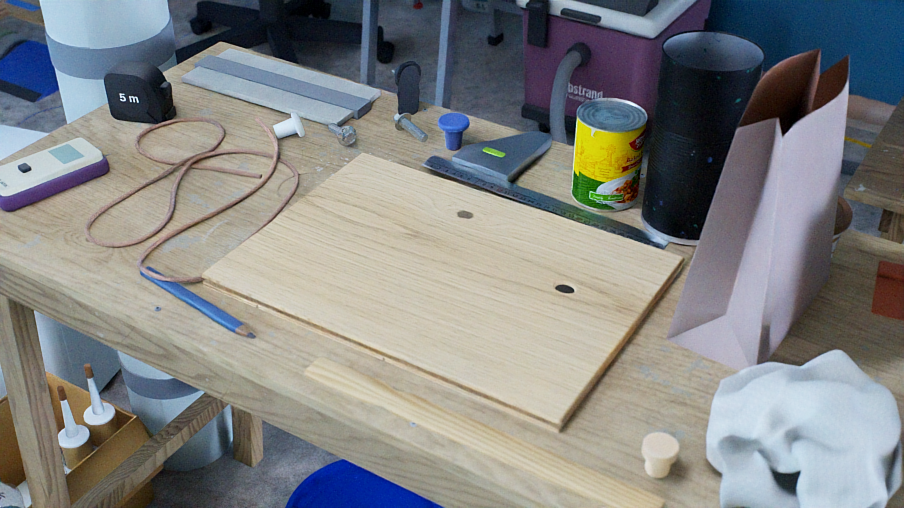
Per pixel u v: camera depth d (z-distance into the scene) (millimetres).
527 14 2739
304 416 1031
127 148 1347
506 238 1167
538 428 960
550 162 1321
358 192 1239
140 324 1087
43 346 1989
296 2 3400
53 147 1295
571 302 1079
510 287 1098
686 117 1104
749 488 868
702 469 922
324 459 2022
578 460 930
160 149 1345
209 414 1810
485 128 1387
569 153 1338
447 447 942
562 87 2631
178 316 1085
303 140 1363
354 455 1019
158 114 1381
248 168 1309
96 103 1571
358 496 1738
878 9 2832
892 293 1112
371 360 1032
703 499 895
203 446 1980
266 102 1422
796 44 2994
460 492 961
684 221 1164
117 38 1518
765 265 950
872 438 871
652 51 2629
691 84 1084
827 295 1112
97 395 1787
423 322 1054
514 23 3572
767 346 1017
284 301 1080
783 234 952
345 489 1750
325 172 1302
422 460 967
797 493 852
